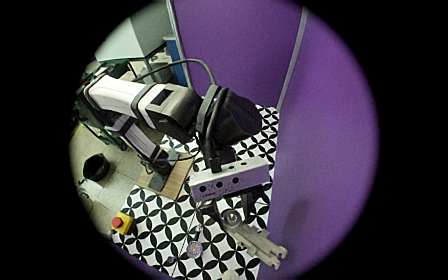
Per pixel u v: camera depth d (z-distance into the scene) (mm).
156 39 1497
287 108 593
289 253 233
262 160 159
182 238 473
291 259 216
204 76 810
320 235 160
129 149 1702
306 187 248
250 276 393
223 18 536
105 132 1331
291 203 304
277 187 475
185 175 599
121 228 444
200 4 506
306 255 174
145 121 225
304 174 272
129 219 465
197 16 552
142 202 553
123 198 1337
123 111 245
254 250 218
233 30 567
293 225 258
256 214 511
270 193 554
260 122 195
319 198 193
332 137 194
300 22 460
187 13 548
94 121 295
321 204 183
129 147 1721
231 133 181
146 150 437
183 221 508
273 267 285
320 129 241
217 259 430
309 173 250
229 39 604
